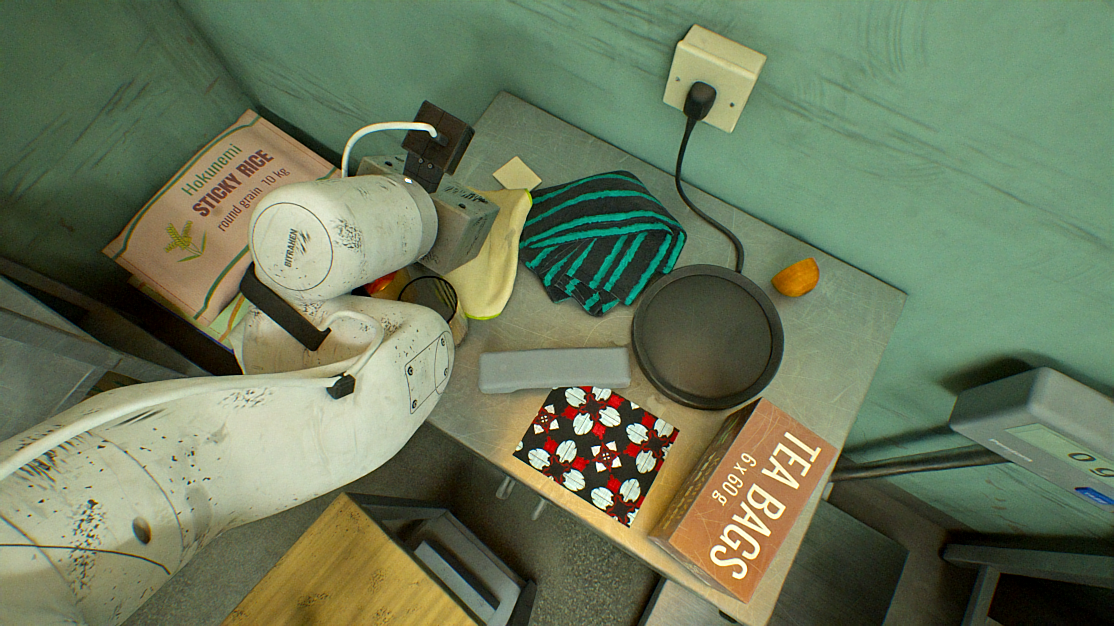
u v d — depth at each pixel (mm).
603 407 683
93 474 215
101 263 1395
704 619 1271
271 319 368
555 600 1354
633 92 703
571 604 1352
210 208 1318
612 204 712
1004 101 476
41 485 203
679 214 771
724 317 705
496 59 796
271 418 272
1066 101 451
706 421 680
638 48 639
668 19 585
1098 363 668
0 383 896
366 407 304
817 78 550
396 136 1206
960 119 509
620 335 714
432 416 680
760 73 580
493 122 819
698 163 749
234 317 1385
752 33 547
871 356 706
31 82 1086
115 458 224
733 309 709
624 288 710
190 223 1311
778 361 681
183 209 1319
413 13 812
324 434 287
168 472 235
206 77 1390
